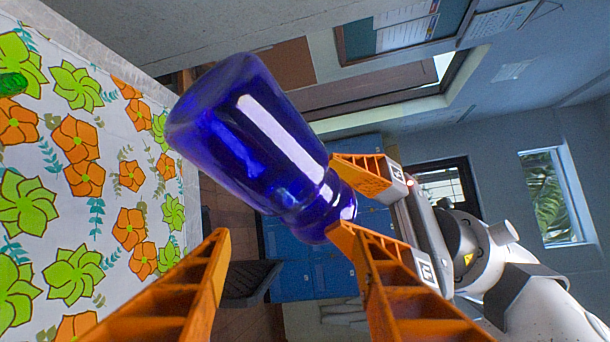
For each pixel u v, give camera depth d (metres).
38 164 0.332
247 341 2.505
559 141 2.957
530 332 0.241
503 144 3.071
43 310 0.311
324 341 3.184
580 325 0.225
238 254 2.628
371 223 2.846
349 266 2.832
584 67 2.204
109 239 0.405
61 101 0.372
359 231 0.131
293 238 3.002
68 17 0.563
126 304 0.092
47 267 0.322
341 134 2.997
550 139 2.978
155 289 0.098
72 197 0.364
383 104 2.728
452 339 0.092
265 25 0.656
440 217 0.250
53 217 0.338
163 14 0.587
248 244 2.884
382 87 2.723
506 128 3.088
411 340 0.092
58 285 0.330
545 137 2.991
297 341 3.250
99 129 0.421
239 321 2.428
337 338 3.158
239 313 2.452
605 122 2.798
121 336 0.089
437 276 0.206
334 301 3.166
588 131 2.859
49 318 0.315
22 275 0.298
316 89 2.875
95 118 0.418
